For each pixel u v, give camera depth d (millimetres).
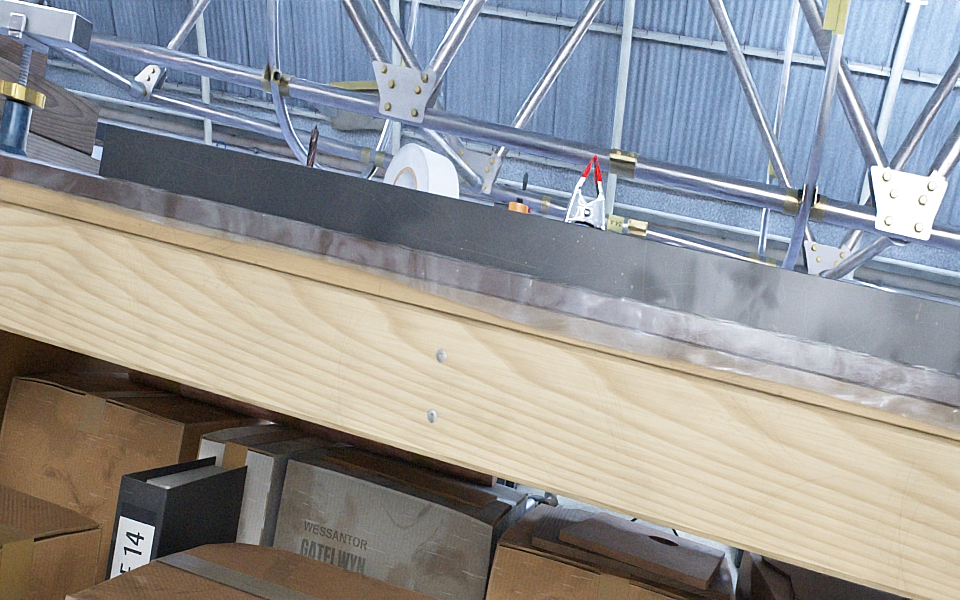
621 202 8474
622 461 626
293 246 699
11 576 1003
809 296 605
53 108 1741
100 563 1614
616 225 1573
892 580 579
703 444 614
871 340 594
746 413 608
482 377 655
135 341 729
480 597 1444
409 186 771
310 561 1103
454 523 1459
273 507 1548
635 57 7928
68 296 747
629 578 1317
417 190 680
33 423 1665
